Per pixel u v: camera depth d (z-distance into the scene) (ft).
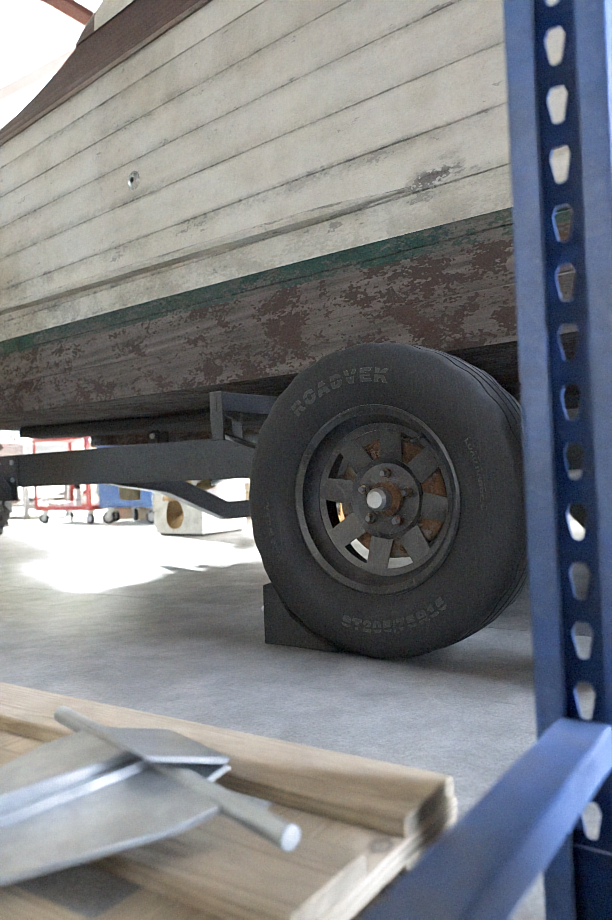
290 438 5.669
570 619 2.128
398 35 5.514
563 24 2.109
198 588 9.027
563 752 1.666
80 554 13.801
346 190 5.937
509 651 5.384
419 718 4.041
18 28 32.671
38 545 16.166
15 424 10.781
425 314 5.723
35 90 37.901
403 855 1.994
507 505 4.679
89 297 8.044
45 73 35.427
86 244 7.960
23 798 1.984
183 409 8.871
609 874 2.072
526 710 4.095
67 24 30.093
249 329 6.777
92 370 8.228
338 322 6.195
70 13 30.044
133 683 4.976
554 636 1.907
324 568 5.592
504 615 6.654
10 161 8.864
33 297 8.501
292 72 6.120
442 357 5.013
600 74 1.820
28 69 35.947
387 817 2.058
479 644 5.631
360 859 1.831
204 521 16.615
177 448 8.181
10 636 6.679
